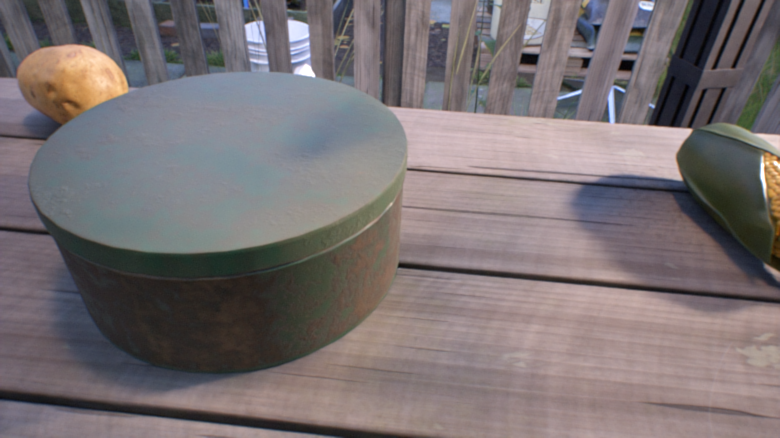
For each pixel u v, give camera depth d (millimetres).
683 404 262
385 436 246
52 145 281
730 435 249
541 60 1411
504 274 339
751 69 1370
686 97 705
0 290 309
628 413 257
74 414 247
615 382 271
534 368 277
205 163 272
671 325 305
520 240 364
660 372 277
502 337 293
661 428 251
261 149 285
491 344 289
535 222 381
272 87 353
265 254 224
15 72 1983
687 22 690
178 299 233
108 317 259
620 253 356
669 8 1302
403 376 270
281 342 263
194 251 216
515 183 423
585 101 1468
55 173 259
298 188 256
